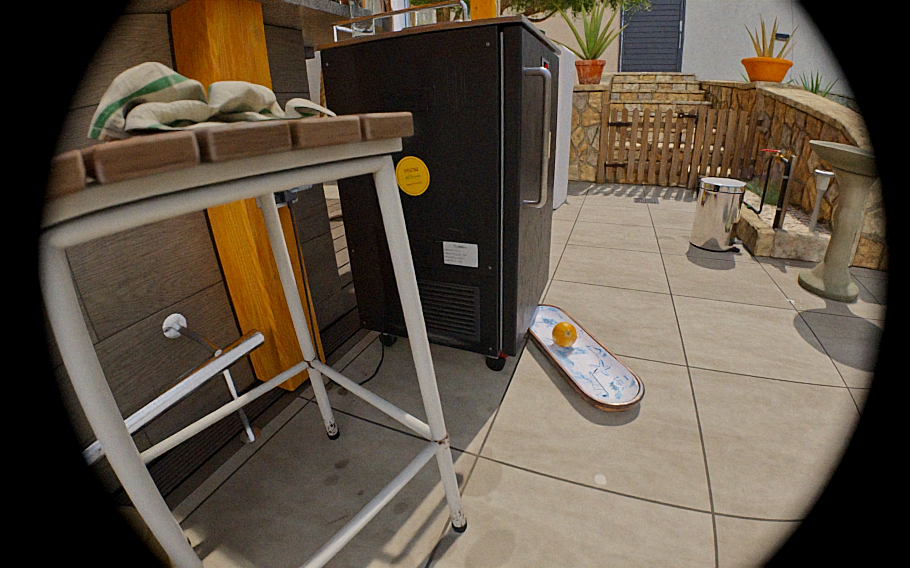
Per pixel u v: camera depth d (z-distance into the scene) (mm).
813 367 902
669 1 6335
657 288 1398
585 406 856
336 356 1073
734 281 1422
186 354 781
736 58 6286
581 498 640
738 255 1673
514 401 883
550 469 703
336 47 780
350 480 692
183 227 749
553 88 982
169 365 743
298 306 630
